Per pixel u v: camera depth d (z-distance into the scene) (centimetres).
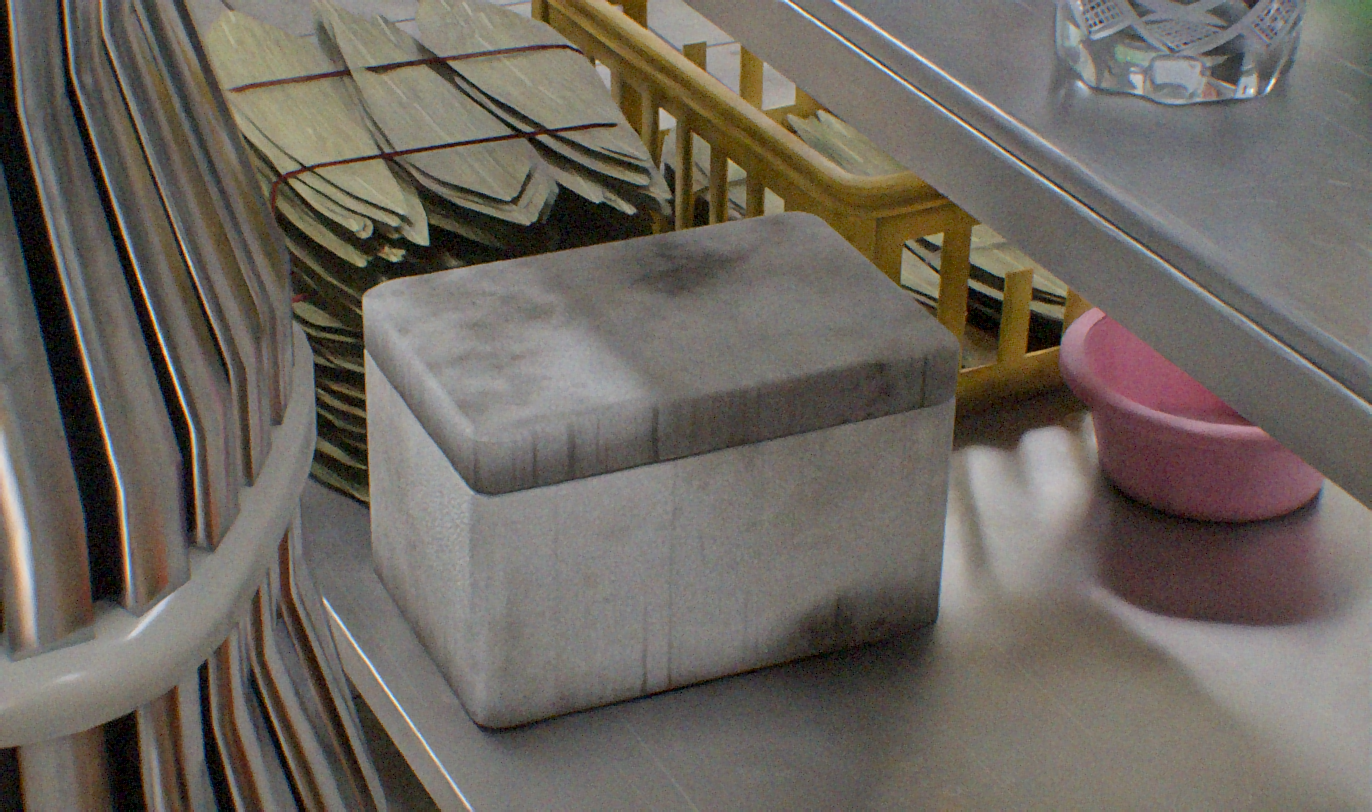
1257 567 177.7
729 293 165.6
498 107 190.5
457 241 179.2
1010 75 85.8
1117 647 169.5
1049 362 195.0
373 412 167.5
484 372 156.4
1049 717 163.0
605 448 154.0
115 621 88.0
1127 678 166.6
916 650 168.8
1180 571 177.1
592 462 154.0
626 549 157.8
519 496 153.1
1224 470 178.8
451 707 162.7
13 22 81.1
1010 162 83.4
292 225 183.2
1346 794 157.0
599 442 153.6
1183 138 81.9
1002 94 84.5
